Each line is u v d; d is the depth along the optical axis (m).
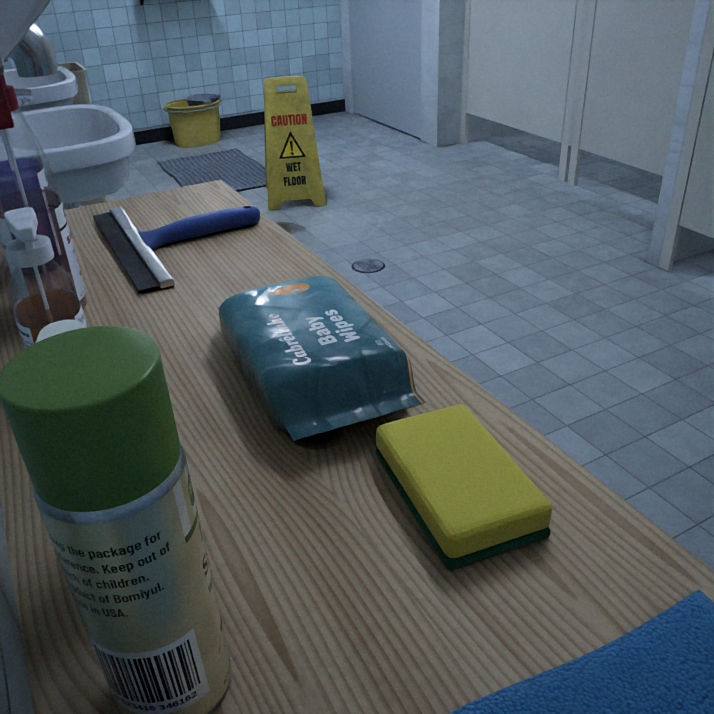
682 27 2.900
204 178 4.040
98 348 0.256
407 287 2.763
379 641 0.364
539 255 2.980
